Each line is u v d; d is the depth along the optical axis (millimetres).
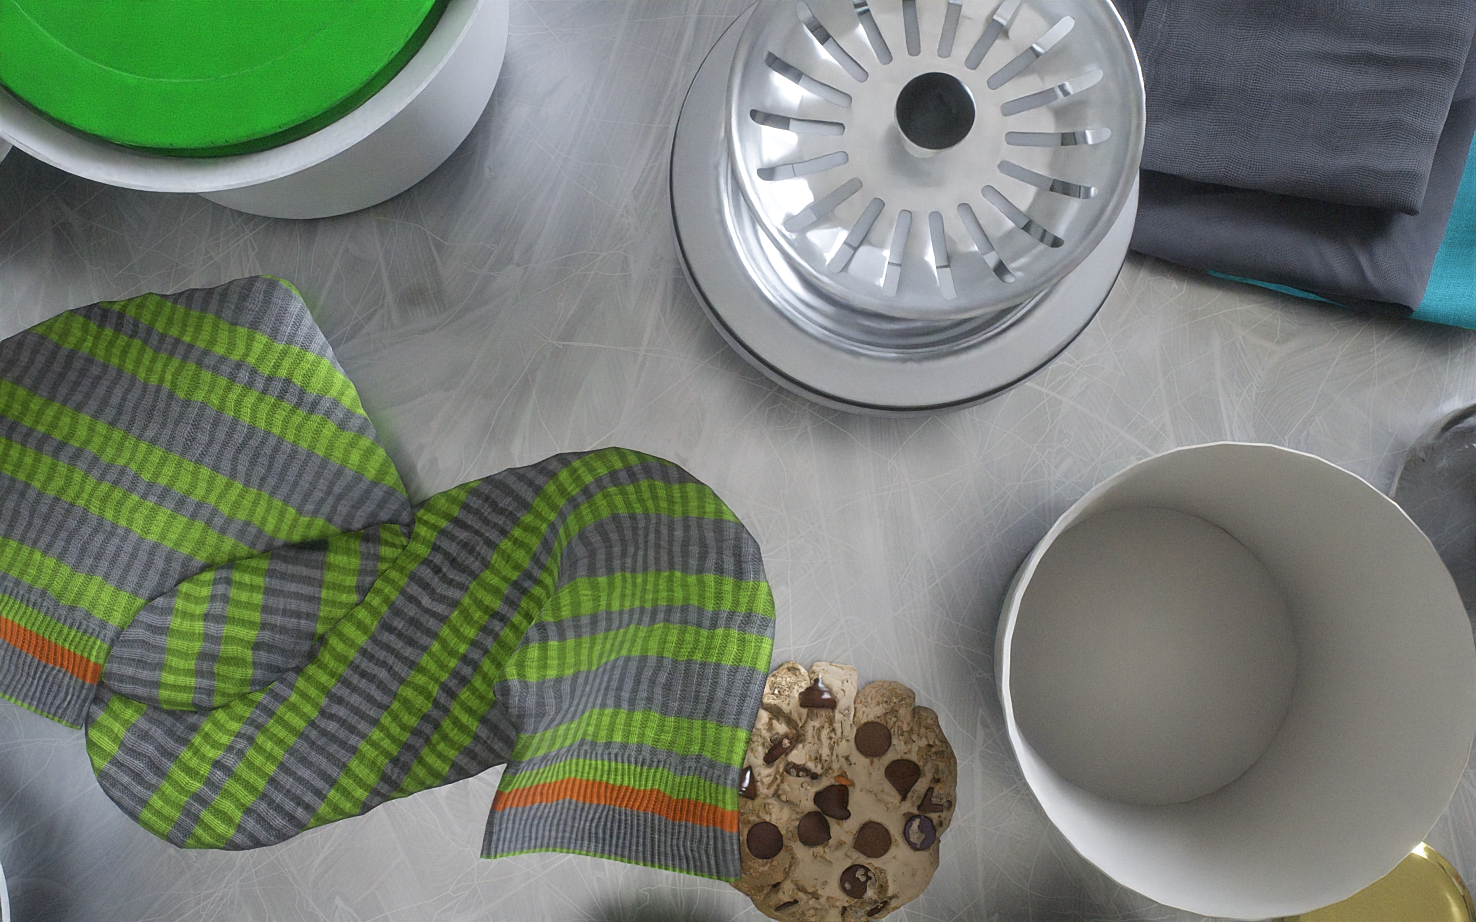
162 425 403
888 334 360
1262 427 405
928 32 313
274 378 397
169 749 401
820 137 311
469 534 403
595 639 377
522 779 383
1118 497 373
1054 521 405
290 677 402
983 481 406
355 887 402
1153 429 406
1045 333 342
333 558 400
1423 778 332
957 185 311
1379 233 391
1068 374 408
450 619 402
